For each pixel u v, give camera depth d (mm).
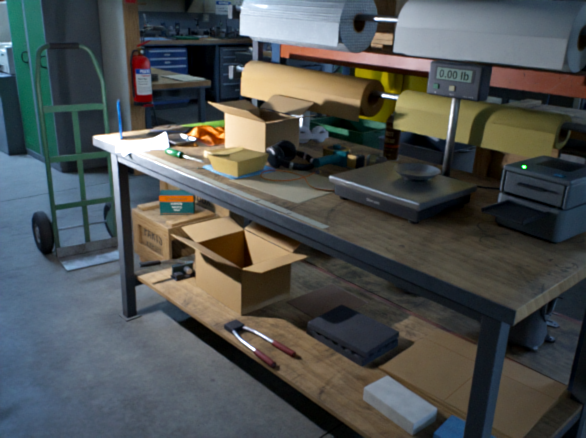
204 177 2097
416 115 2169
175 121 7360
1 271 3327
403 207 1740
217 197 2009
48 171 3317
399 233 1665
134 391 2381
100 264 3455
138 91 4781
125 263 2790
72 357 2584
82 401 2315
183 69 8055
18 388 2377
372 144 3016
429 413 1915
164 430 2179
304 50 2878
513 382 2123
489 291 1352
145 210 3438
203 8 8831
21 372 2474
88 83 5057
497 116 1951
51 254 3559
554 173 1633
